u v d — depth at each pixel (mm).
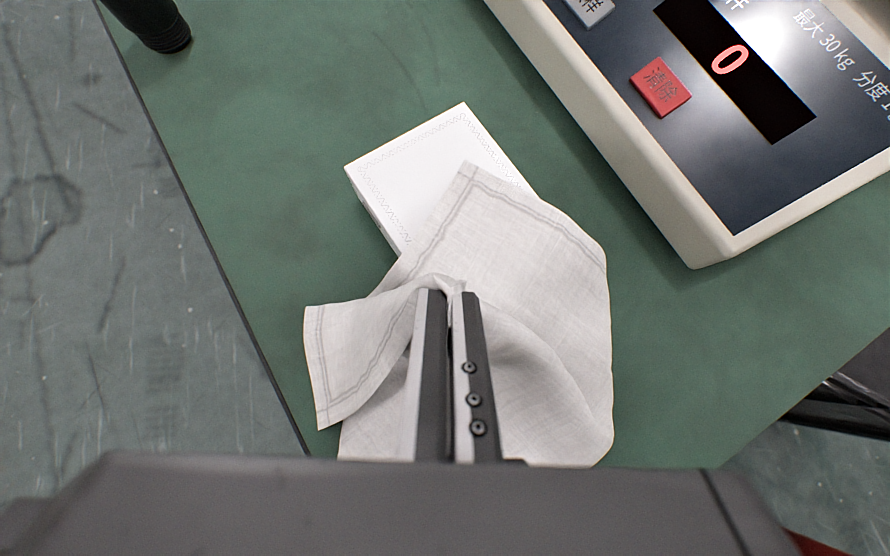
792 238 227
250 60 236
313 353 185
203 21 241
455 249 164
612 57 195
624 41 193
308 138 224
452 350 85
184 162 214
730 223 177
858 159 162
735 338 208
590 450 170
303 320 195
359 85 236
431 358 78
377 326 140
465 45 250
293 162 219
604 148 215
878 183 242
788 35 170
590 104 207
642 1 191
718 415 196
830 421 859
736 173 176
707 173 180
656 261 217
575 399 167
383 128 229
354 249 207
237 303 196
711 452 191
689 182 183
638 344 204
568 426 171
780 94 171
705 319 210
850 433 846
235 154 218
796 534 859
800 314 215
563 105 242
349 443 173
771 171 172
